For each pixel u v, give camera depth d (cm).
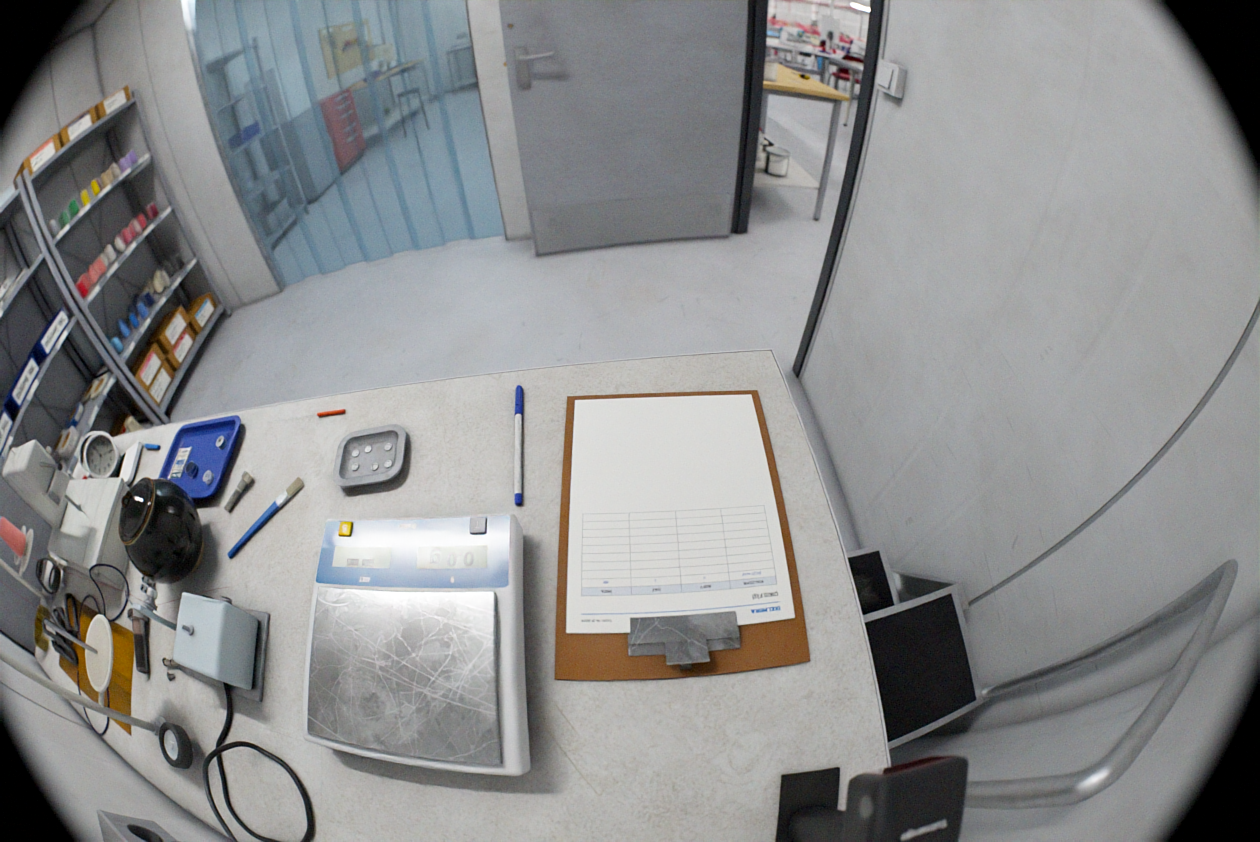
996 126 46.6
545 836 26.5
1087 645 35.9
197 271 195.7
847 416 130.1
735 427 51.2
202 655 27.4
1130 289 29.1
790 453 49.3
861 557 99.1
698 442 50.1
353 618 33.7
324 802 25.6
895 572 94.5
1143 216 22.4
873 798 14.4
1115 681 26.7
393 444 51.3
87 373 113.1
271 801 23.9
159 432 55.3
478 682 31.0
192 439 53.2
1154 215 20.2
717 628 37.4
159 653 31.1
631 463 48.8
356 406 56.0
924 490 91.5
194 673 30.6
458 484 48.4
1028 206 46.5
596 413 53.1
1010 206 51.0
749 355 58.7
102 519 34.9
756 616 38.3
